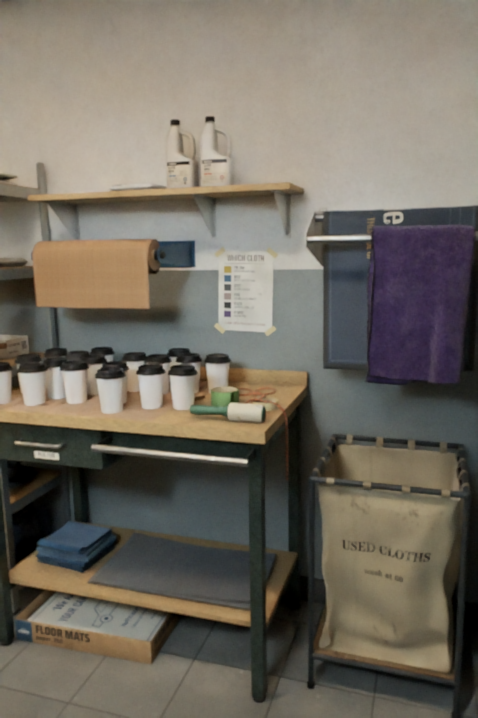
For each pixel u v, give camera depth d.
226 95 2.121
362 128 2.002
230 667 2.011
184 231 2.262
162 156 2.235
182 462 2.446
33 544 2.578
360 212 1.892
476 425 2.063
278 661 2.036
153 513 2.534
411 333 1.773
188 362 2.055
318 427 2.239
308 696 1.877
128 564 2.187
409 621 1.799
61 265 2.082
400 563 1.758
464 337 1.773
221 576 2.098
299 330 2.194
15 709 1.847
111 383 1.828
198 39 2.116
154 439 1.808
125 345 2.429
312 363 2.202
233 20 2.068
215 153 2.024
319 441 2.248
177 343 2.356
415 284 1.742
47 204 2.421
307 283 2.154
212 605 1.947
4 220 2.497
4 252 2.526
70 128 2.329
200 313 2.302
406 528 1.727
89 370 2.071
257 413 1.711
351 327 1.960
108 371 1.829
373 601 1.839
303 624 2.232
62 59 2.287
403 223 1.854
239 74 2.094
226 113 2.133
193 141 2.062
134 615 2.221
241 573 2.114
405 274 1.743
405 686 1.913
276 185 1.906
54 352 2.225
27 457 1.948
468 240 1.680
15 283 2.537
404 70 1.932
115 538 2.325
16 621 2.158
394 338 1.789
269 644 2.123
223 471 2.396
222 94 2.125
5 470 2.231
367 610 1.875
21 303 2.546
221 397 1.902
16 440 1.916
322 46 1.995
